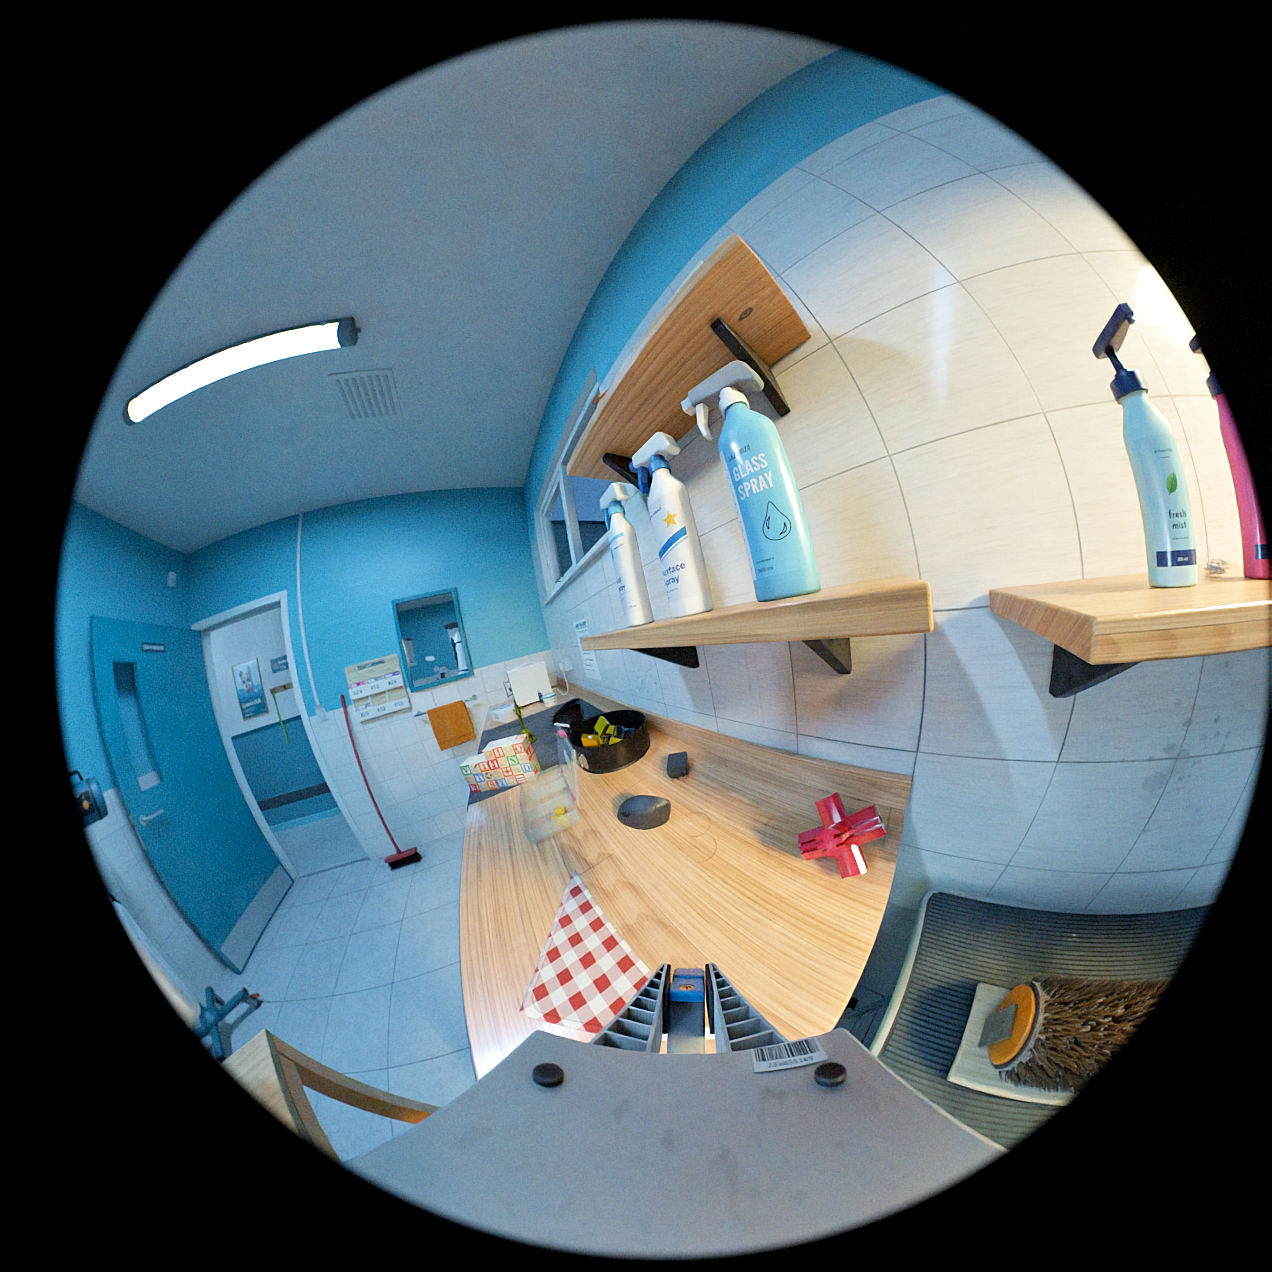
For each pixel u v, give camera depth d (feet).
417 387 1.749
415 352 1.241
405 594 3.902
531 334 1.854
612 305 1.372
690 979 0.191
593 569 2.870
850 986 0.225
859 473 0.719
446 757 4.250
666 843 1.044
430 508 4.165
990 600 0.441
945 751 0.626
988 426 0.274
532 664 4.645
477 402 2.625
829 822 0.722
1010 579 0.376
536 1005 0.278
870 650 0.871
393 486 3.293
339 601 2.838
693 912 0.650
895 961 0.591
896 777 0.778
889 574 0.746
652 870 0.889
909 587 0.274
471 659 4.884
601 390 1.905
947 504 0.499
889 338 0.370
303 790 2.698
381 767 3.196
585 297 1.535
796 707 1.227
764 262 0.462
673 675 2.069
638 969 0.443
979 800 0.475
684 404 0.712
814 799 1.059
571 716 2.611
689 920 0.619
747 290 0.402
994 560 0.412
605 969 0.442
